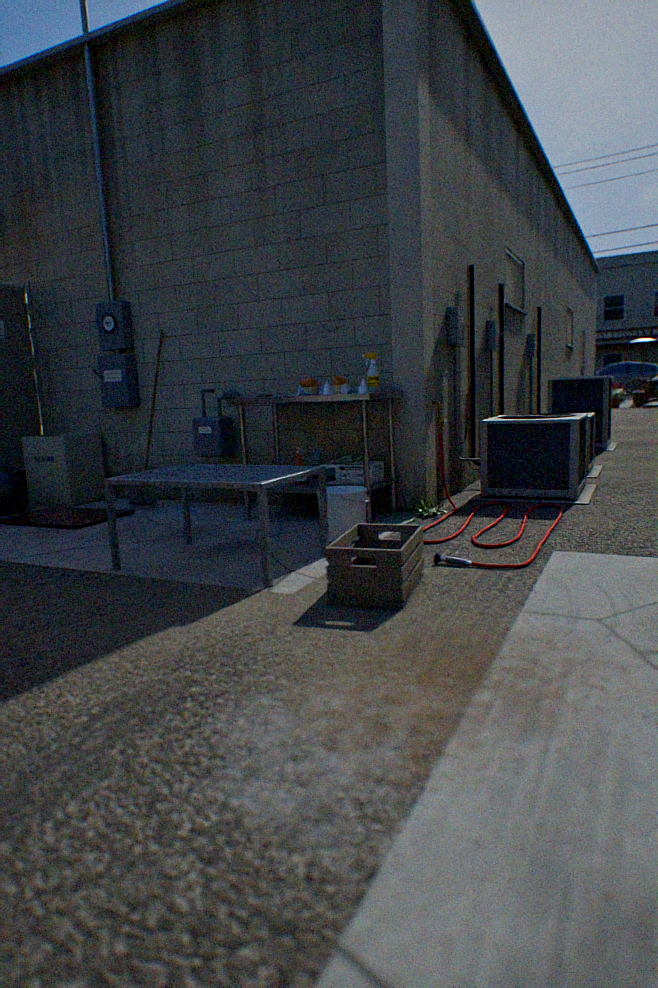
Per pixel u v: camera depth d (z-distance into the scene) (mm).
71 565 3604
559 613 2513
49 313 6010
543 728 1690
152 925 1119
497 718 1751
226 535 4185
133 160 5297
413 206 4336
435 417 4791
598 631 2317
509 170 6903
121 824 1389
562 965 1005
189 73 4930
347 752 1623
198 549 3840
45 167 5732
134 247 5442
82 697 1993
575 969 997
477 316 5845
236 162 4879
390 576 2636
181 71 4958
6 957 1068
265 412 5138
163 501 5674
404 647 2259
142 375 5638
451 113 4908
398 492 4736
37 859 1294
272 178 4769
